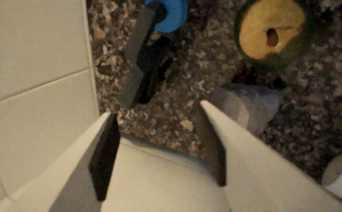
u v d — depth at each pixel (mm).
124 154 443
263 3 206
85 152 53
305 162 307
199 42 320
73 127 437
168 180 382
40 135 379
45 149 392
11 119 331
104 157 61
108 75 426
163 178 386
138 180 382
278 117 304
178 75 355
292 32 199
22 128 349
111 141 71
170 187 368
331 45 246
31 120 360
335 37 241
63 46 383
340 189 249
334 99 263
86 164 53
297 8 199
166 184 374
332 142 280
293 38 201
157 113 402
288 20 197
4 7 292
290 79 280
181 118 381
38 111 367
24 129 352
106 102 455
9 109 326
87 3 390
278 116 303
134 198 348
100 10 382
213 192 357
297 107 287
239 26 223
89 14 396
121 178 386
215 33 305
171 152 448
